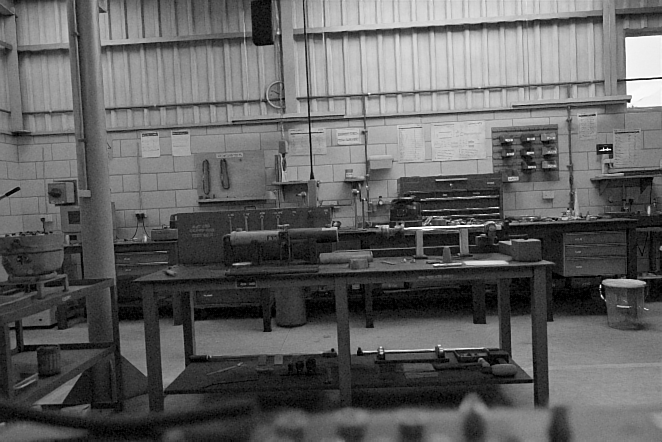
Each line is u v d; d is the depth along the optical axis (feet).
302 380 8.916
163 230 16.370
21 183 18.270
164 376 11.332
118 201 18.157
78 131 9.211
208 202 17.962
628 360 10.956
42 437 2.071
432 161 17.656
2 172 17.358
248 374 9.366
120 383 8.387
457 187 16.327
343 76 17.665
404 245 17.815
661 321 13.983
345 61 17.563
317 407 9.227
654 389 9.327
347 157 17.767
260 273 8.371
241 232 9.746
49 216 18.164
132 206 18.144
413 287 17.090
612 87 16.909
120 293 18.296
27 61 18.008
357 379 8.838
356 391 9.910
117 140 18.069
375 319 15.775
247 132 17.869
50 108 18.120
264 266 9.497
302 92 17.745
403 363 9.290
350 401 8.418
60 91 18.006
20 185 18.280
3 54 17.703
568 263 14.531
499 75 17.452
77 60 9.063
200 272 9.058
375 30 17.555
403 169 17.707
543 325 8.238
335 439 1.787
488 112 17.505
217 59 17.815
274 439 1.649
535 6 17.235
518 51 17.338
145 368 11.969
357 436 1.783
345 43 17.537
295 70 17.645
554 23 17.230
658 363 10.677
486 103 17.432
